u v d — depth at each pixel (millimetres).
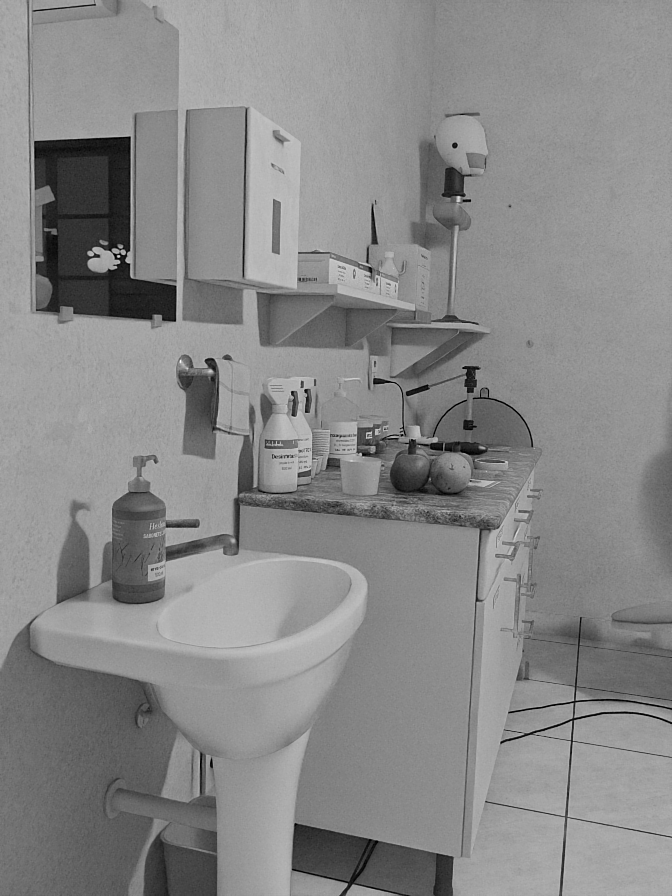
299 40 2012
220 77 1628
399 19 2893
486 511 1698
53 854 1277
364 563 1768
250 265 1514
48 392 1186
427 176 3509
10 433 1115
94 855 1388
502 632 2129
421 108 3313
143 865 1553
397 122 2966
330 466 2253
